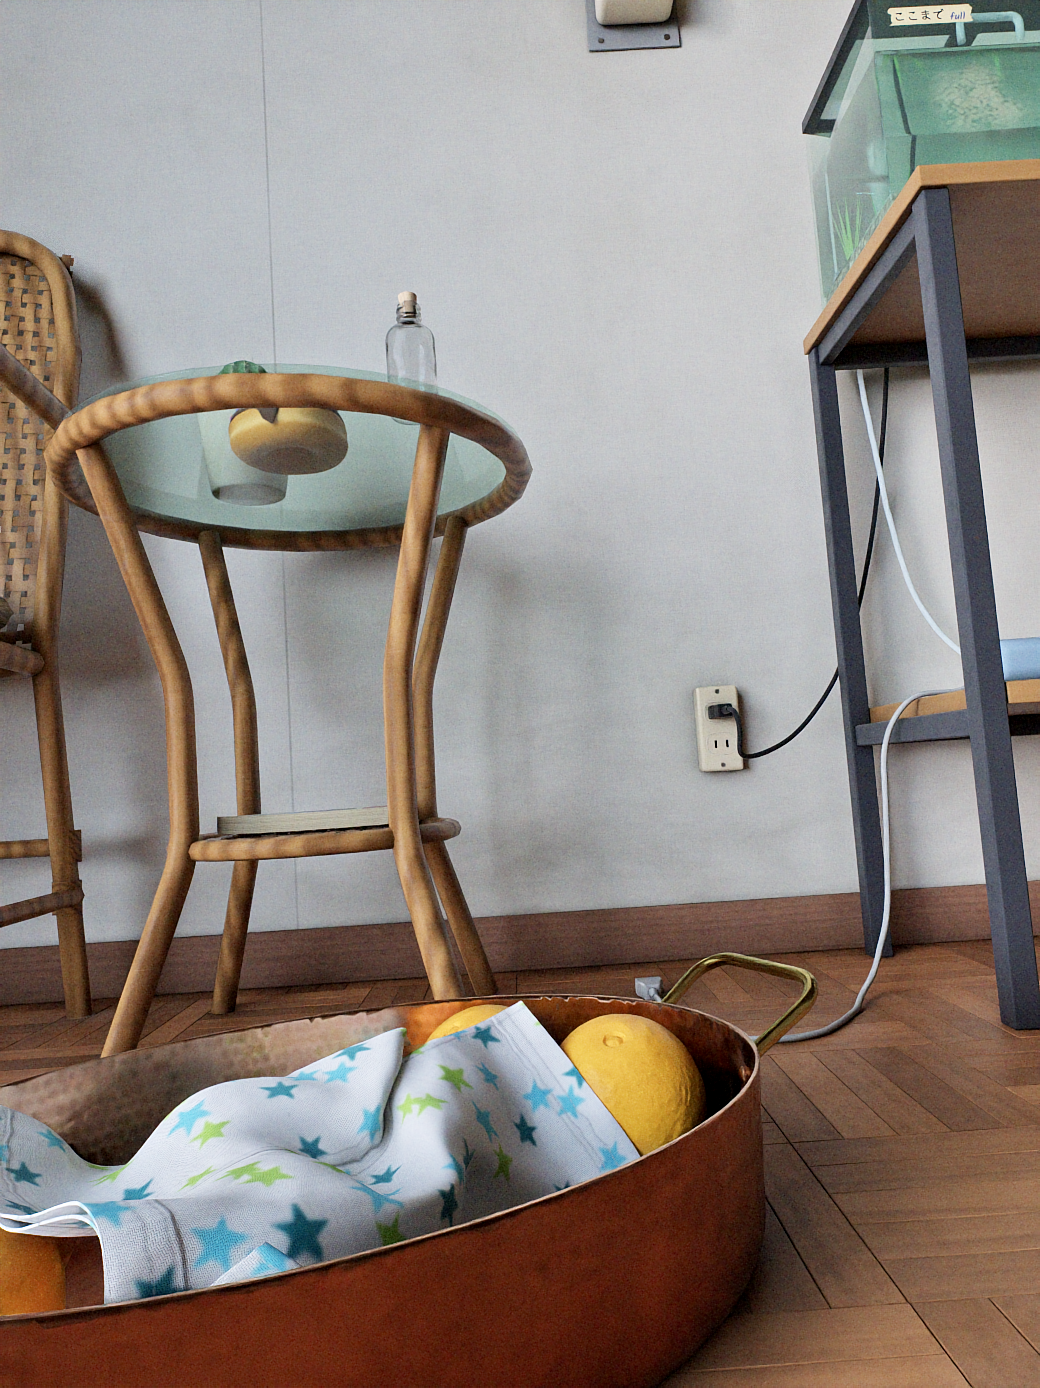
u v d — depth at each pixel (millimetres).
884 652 1023
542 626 1023
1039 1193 424
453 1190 322
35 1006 962
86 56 1083
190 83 1080
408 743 690
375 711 1013
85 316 1053
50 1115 440
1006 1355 313
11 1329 230
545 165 1074
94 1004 953
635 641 1022
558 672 1018
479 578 1027
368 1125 371
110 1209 249
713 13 1094
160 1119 473
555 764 1009
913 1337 326
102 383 1045
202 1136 348
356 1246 275
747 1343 328
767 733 1014
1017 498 1041
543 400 1047
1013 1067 592
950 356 714
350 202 1068
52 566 908
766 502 1038
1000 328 980
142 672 1015
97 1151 452
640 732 1013
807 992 446
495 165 1074
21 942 986
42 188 1067
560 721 1013
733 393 1050
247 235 1063
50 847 892
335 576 1026
